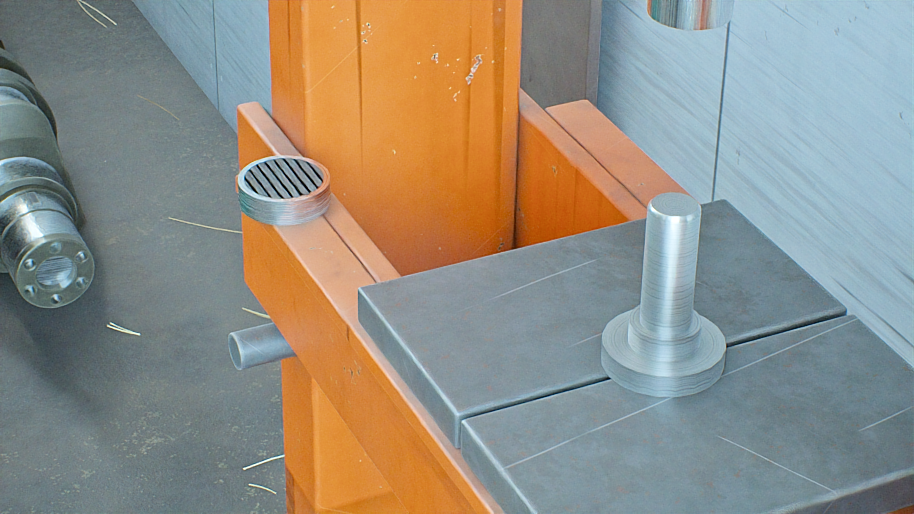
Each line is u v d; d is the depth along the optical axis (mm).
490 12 1257
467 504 1092
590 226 1250
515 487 962
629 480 966
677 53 1713
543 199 1302
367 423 1210
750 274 1112
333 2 1207
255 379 2398
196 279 2569
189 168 2792
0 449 2285
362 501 1407
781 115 1589
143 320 2494
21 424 2322
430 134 1282
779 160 1606
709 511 949
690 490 961
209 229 2665
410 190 1297
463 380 1030
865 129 1491
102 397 2366
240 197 1198
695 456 982
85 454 2279
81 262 2409
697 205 997
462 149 1298
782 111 1586
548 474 969
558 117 1298
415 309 1081
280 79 1265
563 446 987
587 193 1244
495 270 1112
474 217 1329
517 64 1285
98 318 2496
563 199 1276
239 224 2676
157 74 3012
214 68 2897
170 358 2430
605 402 1016
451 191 1311
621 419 1005
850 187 1525
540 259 1122
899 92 1444
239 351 1328
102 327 2481
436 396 1026
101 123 2890
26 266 2388
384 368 1075
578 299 1090
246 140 1303
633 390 1024
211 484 2239
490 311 1080
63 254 2393
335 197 1216
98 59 3048
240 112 1302
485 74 1278
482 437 992
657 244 998
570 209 1270
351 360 1211
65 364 2418
